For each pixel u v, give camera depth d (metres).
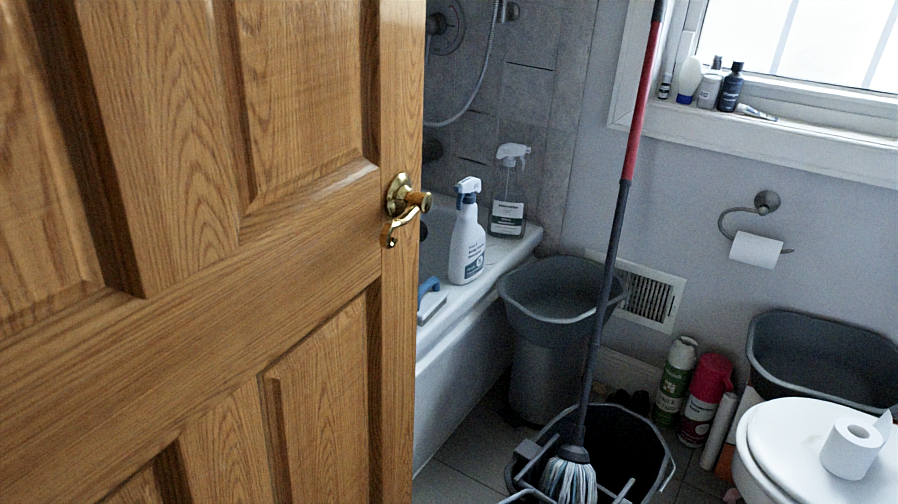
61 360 0.506
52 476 0.530
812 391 1.380
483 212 1.943
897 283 1.455
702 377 1.667
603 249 1.818
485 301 1.709
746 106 1.489
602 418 1.562
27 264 0.468
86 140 0.482
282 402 0.815
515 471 1.387
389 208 0.893
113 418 0.569
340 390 0.943
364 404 1.035
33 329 0.491
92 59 0.460
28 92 0.435
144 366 0.584
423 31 0.854
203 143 0.571
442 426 1.718
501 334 1.907
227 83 0.593
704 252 1.663
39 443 0.510
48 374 0.500
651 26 1.434
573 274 1.783
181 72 0.530
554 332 1.540
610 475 1.619
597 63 1.607
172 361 0.613
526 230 1.853
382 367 1.033
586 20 1.568
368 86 0.791
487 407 1.879
